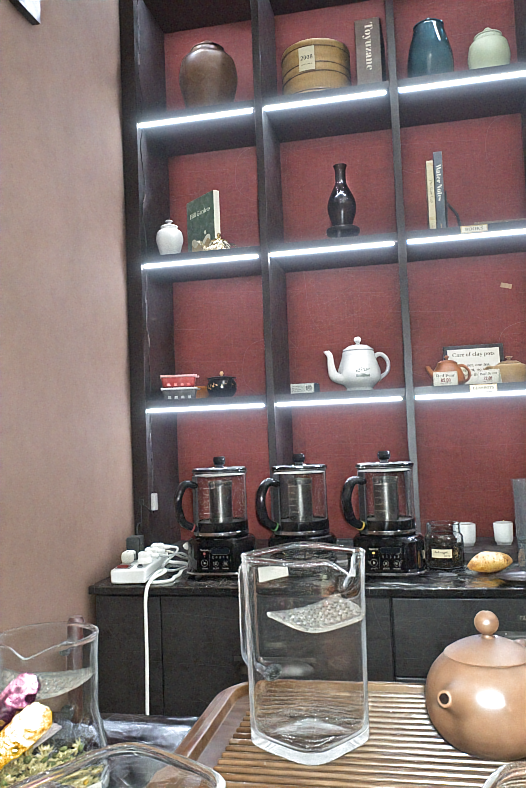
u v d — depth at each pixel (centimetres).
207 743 56.0
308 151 227.4
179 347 233.1
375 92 196.8
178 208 235.5
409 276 218.9
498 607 155.5
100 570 181.9
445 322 216.0
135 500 204.9
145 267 208.7
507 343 211.9
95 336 186.2
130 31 212.3
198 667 168.7
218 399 201.4
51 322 163.7
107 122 201.1
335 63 205.0
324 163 226.1
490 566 168.2
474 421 212.8
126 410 203.7
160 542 211.8
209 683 167.9
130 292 208.3
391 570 167.7
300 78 204.9
